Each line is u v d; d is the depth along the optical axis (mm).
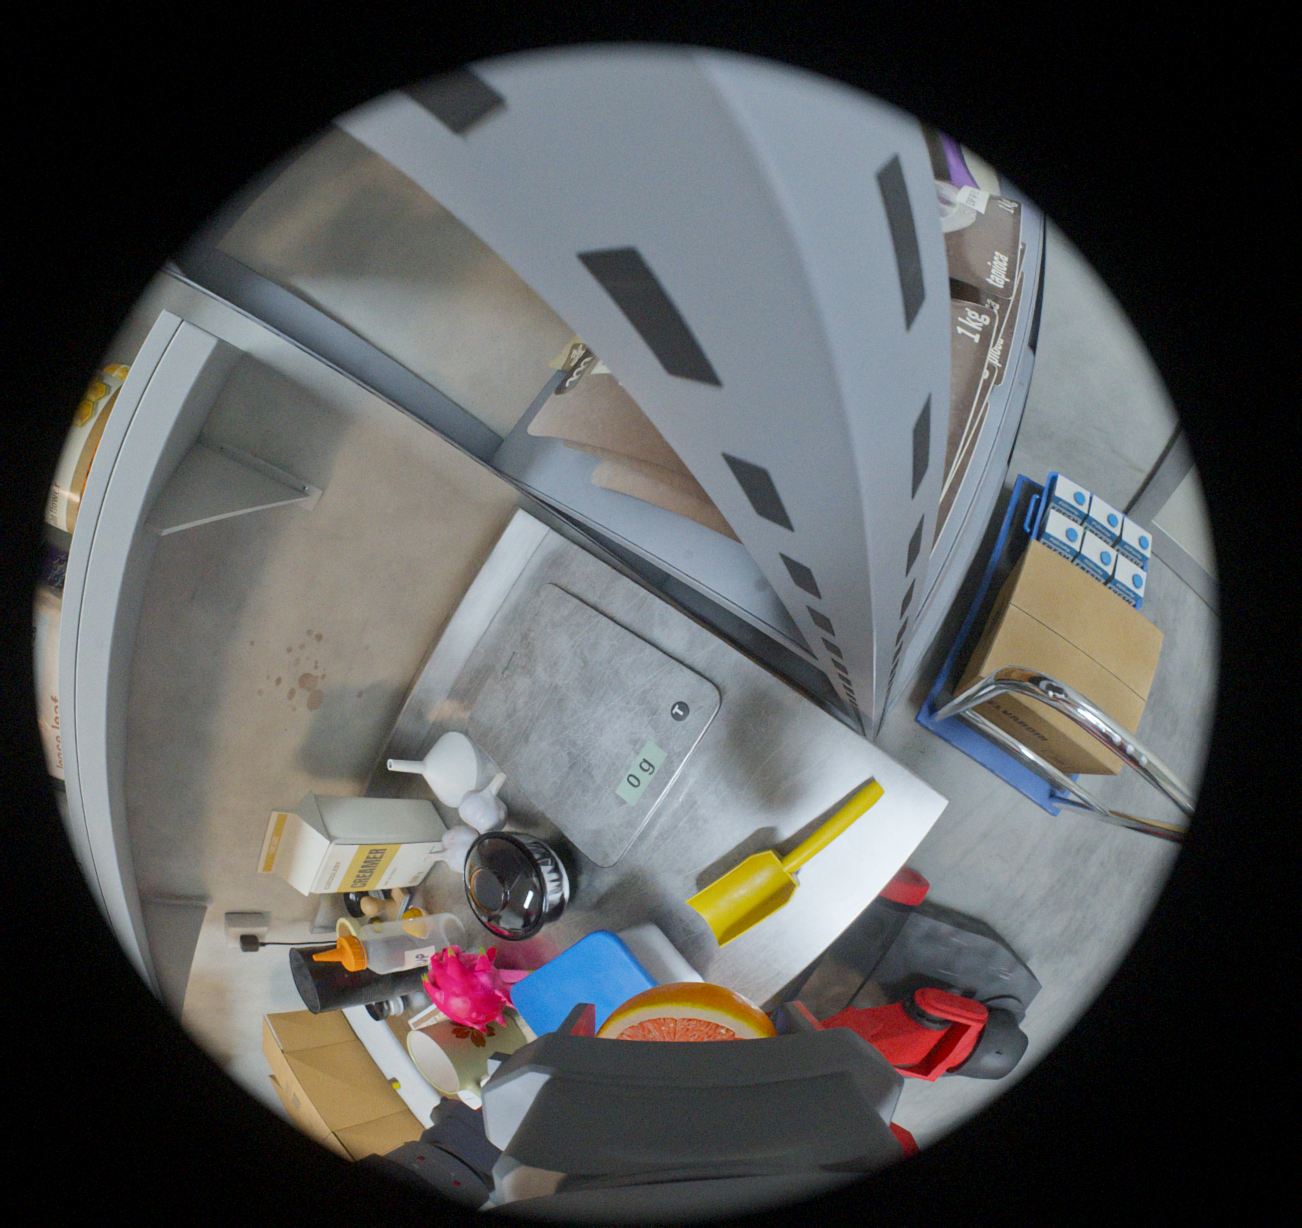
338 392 332
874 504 52
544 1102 64
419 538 486
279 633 407
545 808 456
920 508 77
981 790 864
